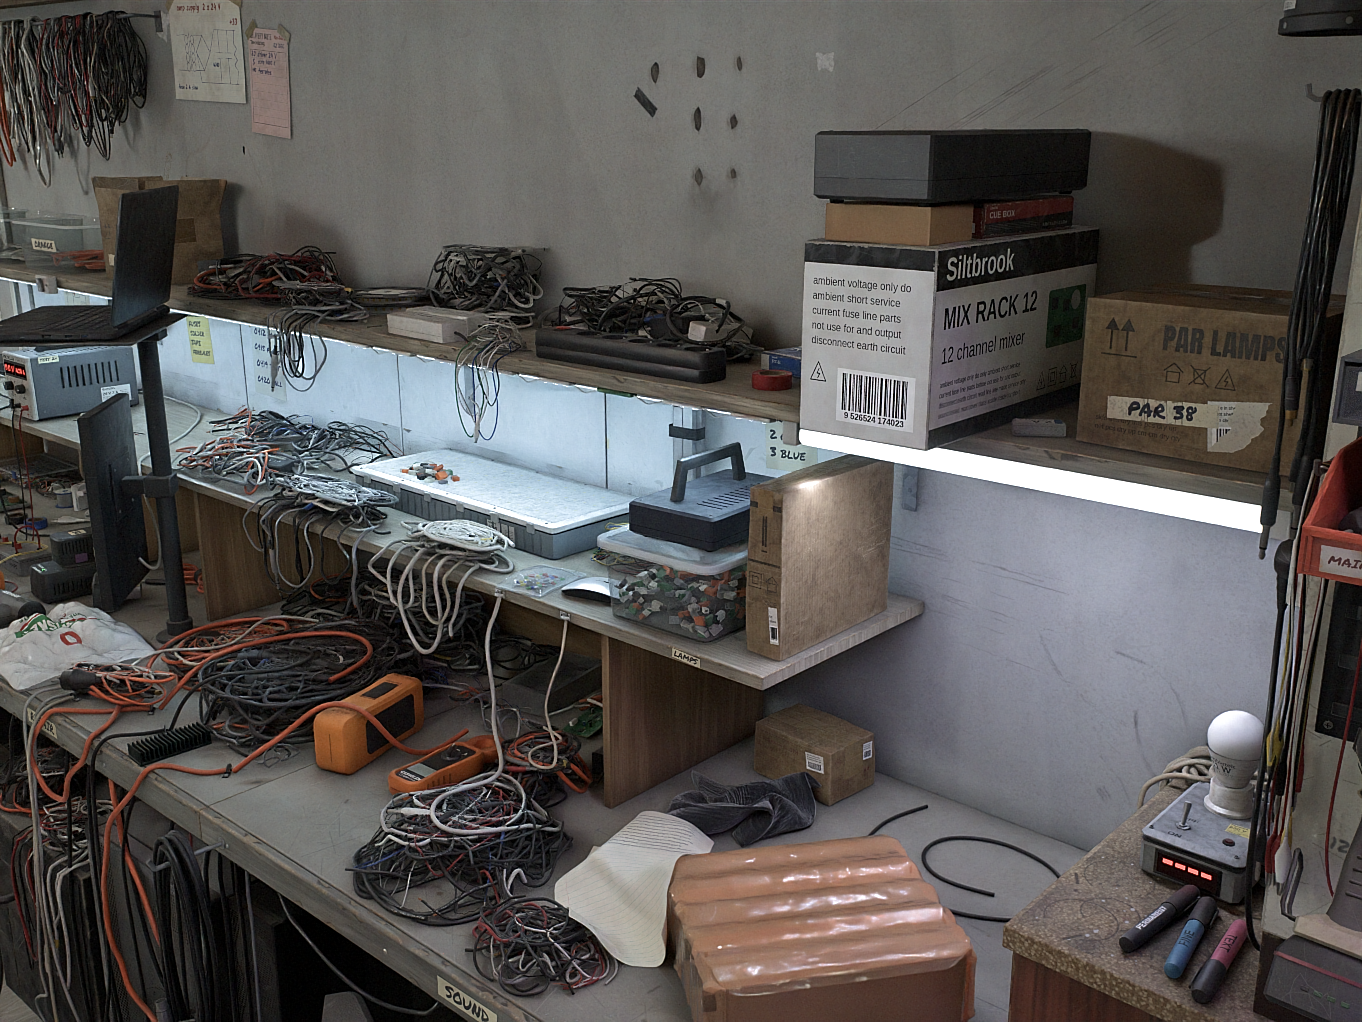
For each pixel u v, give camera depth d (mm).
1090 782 1824
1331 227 1056
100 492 2413
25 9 3458
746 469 2116
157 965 2183
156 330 2417
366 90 2583
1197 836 1397
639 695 1953
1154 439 1398
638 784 1990
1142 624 1724
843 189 1406
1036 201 1528
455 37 2379
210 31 2900
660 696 1990
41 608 2660
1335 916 876
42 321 2383
